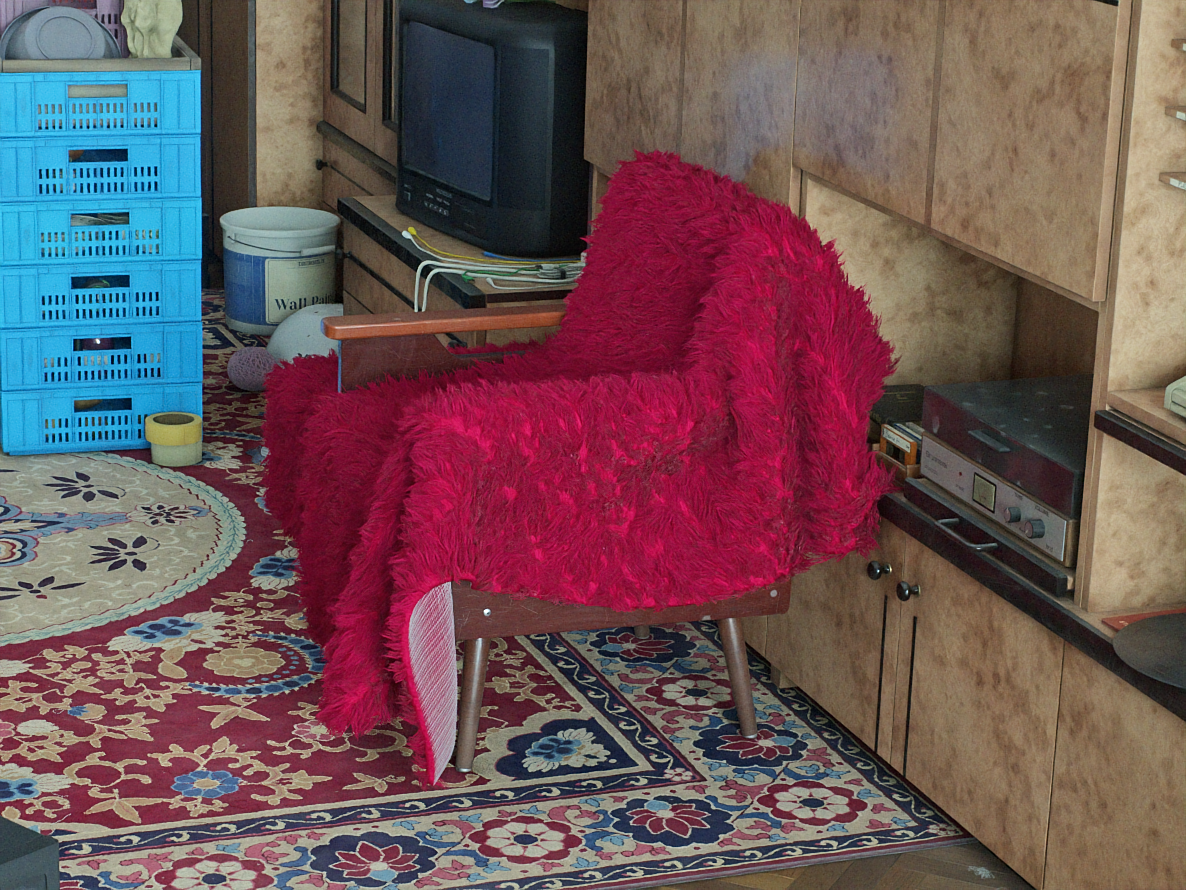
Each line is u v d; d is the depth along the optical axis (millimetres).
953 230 3772
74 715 4273
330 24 6641
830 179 4122
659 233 4270
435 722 3890
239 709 4319
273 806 3974
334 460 4313
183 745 4175
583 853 3858
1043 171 3535
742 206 4076
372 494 4070
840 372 3994
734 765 4173
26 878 2674
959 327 4411
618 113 4912
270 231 6449
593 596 3941
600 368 4333
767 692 4462
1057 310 4316
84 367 5538
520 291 5129
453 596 3953
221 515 5235
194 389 5613
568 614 4027
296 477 4844
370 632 3928
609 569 3953
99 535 5099
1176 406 3344
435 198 5614
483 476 3846
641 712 4363
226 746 4177
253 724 4263
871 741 4128
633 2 4807
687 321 4144
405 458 3903
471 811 3980
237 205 6874
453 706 3945
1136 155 3383
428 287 5374
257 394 6047
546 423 3878
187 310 5565
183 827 3895
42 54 5411
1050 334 4341
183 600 4782
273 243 6462
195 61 5423
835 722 4350
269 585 4870
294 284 6501
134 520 5189
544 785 4078
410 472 3892
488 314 4474
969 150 3714
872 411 4230
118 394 5573
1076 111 3448
